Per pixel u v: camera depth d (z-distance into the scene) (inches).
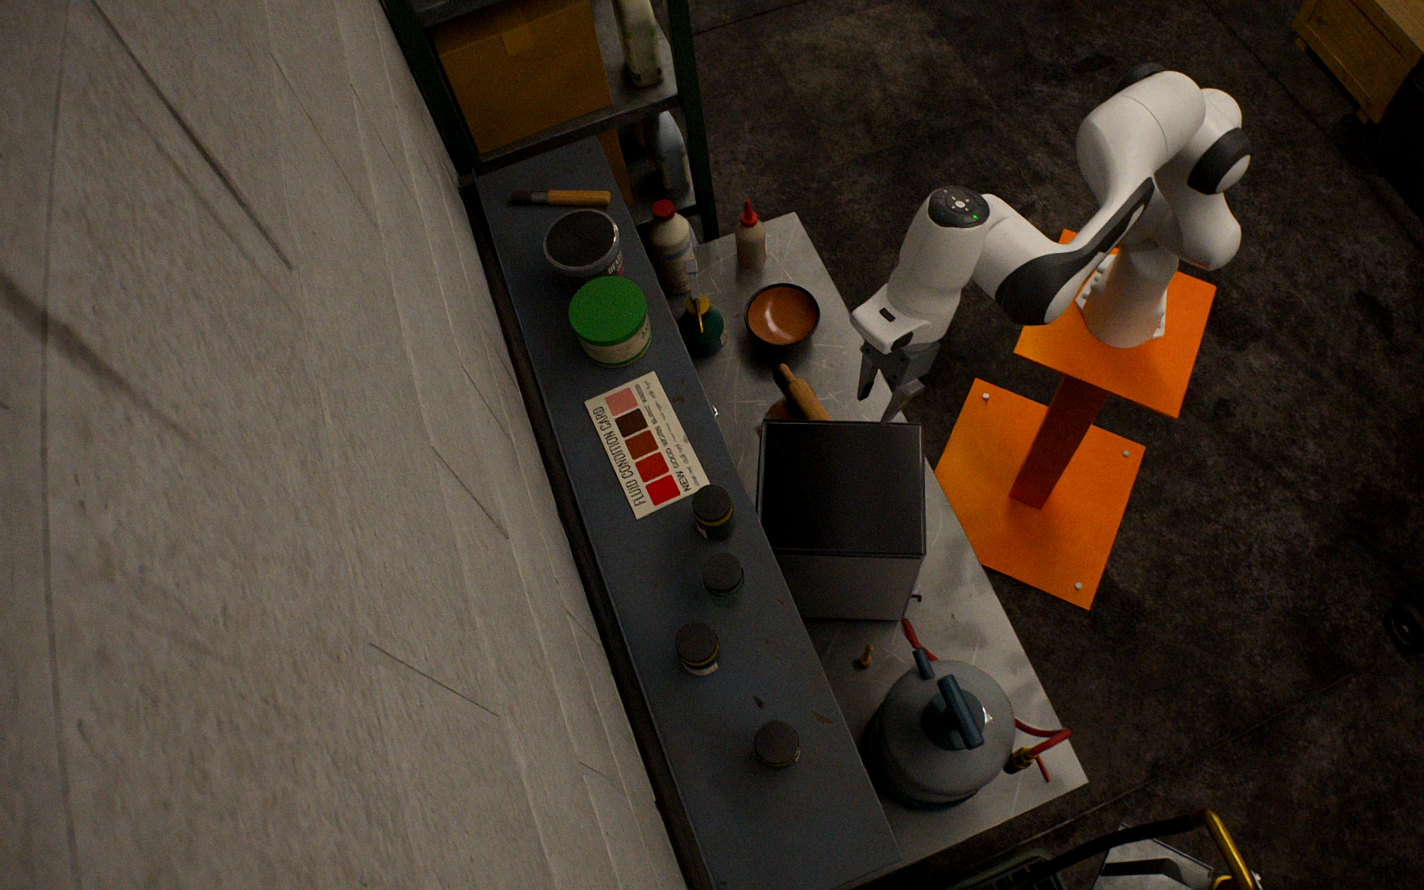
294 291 17.85
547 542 42.16
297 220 19.74
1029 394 109.49
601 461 52.00
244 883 8.58
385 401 22.26
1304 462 103.02
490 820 17.67
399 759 14.46
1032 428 107.05
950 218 40.14
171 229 12.66
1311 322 110.92
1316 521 99.84
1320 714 90.73
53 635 7.27
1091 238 42.21
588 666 40.00
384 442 20.83
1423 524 98.44
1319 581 96.86
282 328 16.38
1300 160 122.20
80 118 10.63
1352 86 123.70
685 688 46.26
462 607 22.40
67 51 10.79
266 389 14.55
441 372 31.14
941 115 129.31
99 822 6.82
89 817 6.73
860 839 42.52
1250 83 129.00
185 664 9.19
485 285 56.50
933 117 129.23
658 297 56.44
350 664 13.90
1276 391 107.20
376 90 38.29
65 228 9.57
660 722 45.61
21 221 8.87
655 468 51.48
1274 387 107.45
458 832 15.58
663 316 55.82
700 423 52.56
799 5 141.46
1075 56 133.05
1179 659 94.75
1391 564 96.84
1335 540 98.68
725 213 124.28
